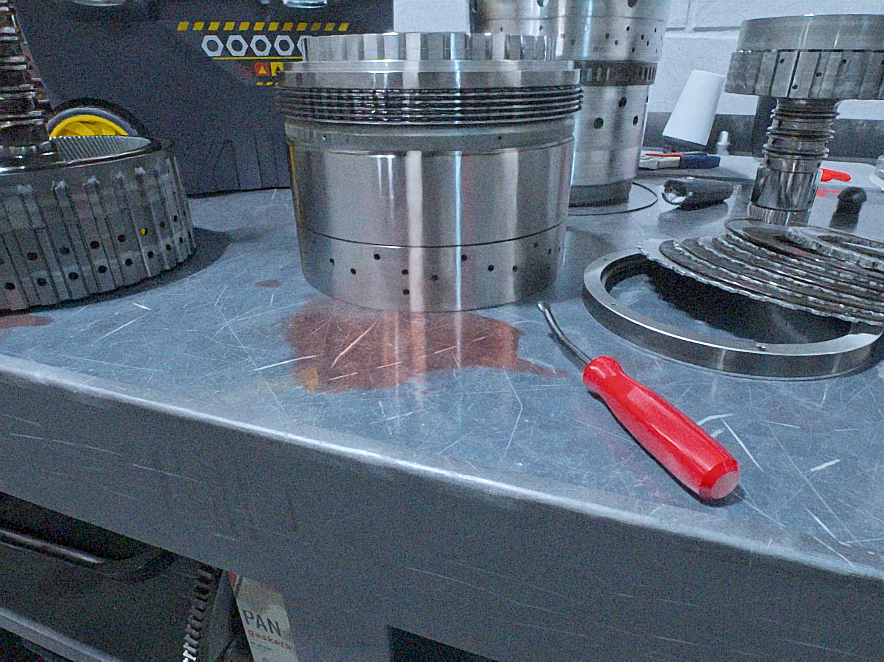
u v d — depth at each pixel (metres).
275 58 0.680
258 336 0.351
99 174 0.383
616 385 0.264
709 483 0.209
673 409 0.237
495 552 0.243
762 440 0.252
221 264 0.477
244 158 0.727
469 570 0.255
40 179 0.357
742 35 0.538
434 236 0.356
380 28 0.704
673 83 1.053
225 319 0.374
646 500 0.218
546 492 0.222
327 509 0.270
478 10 0.606
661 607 0.225
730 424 0.263
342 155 0.345
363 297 0.389
